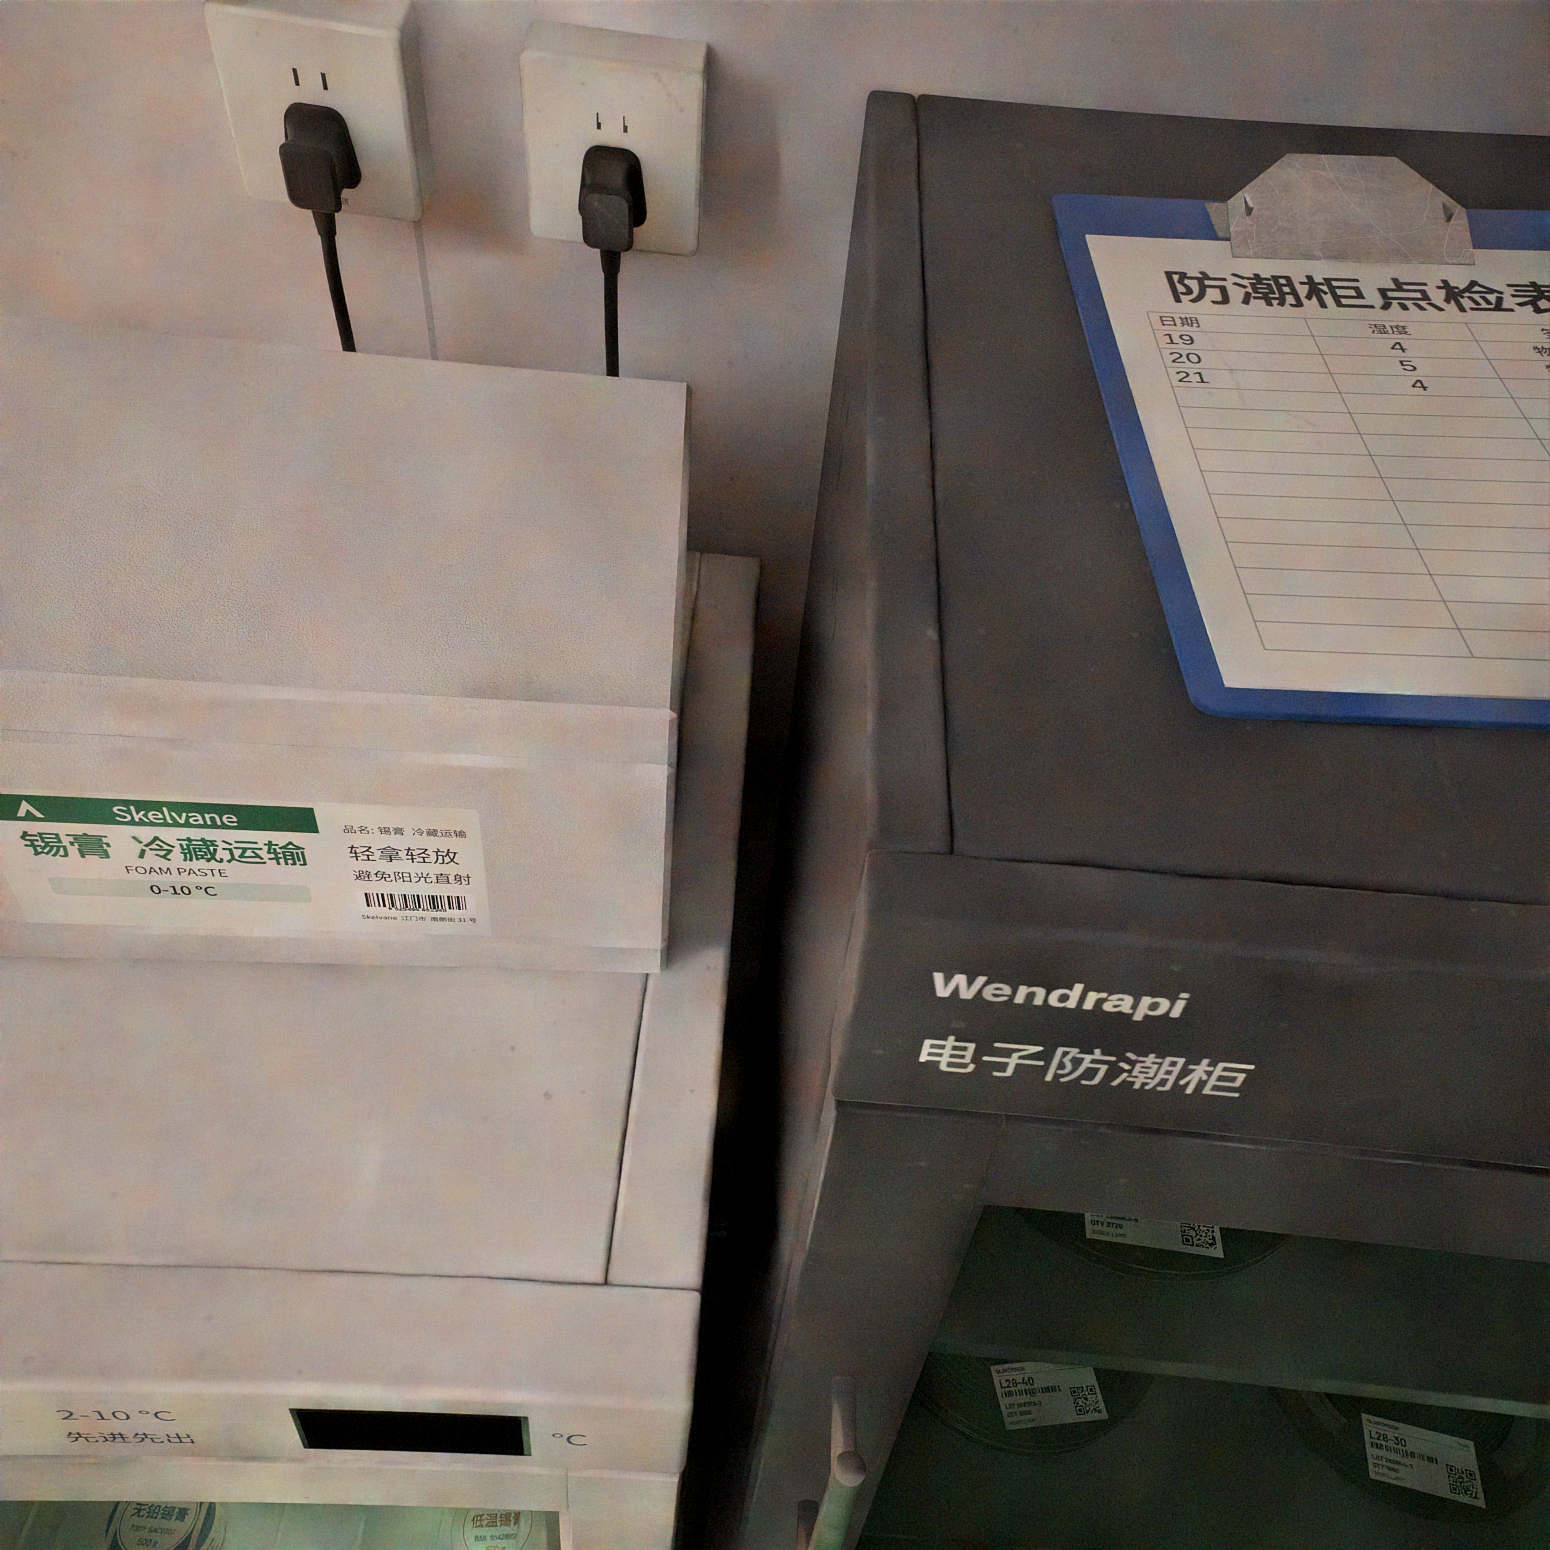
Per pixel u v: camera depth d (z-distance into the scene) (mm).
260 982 638
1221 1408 894
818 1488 645
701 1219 579
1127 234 599
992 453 490
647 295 815
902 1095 405
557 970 655
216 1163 580
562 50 695
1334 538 464
